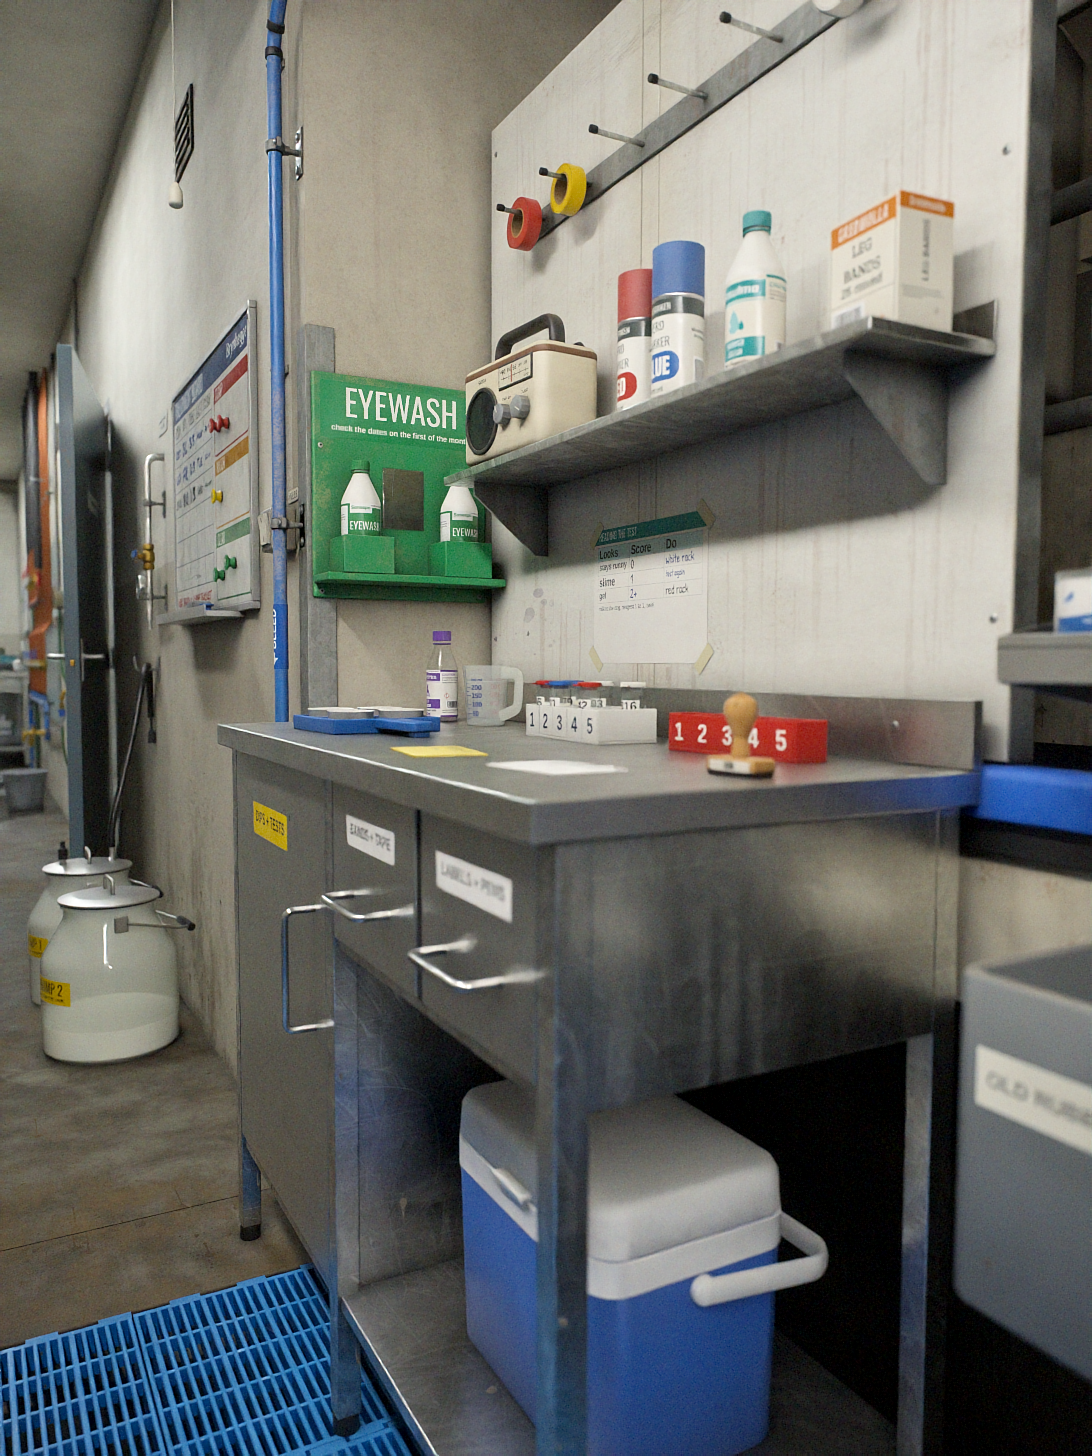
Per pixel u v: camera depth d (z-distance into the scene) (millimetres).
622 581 1644
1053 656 817
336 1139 1356
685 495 1499
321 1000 1392
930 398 1084
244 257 2264
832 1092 1629
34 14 3131
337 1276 1368
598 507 1704
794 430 1300
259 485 2204
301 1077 1488
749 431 1374
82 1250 1822
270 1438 1382
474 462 1749
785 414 1292
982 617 1068
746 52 1350
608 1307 1012
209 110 2527
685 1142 1148
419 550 1995
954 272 1086
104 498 4301
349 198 1906
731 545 1412
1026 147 1012
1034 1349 1328
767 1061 939
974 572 1075
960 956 1103
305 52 1854
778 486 1328
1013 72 1020
